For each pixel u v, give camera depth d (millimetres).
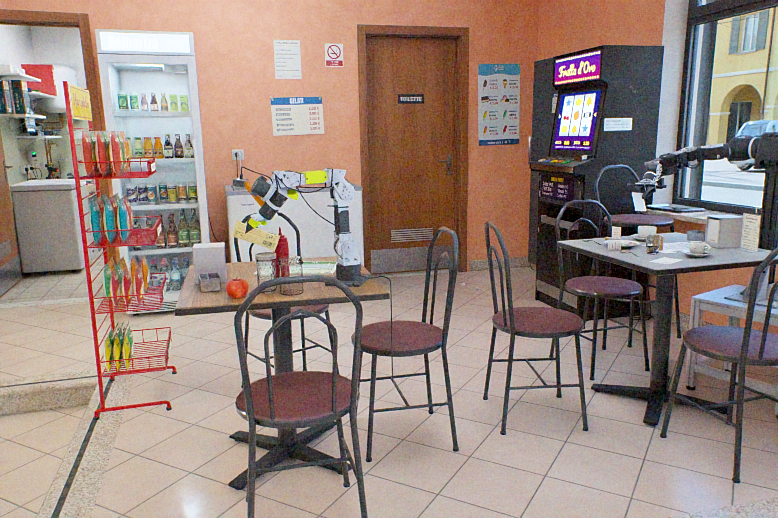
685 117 4237
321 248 4799
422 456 2547
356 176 5437
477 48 5516
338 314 4553
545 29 5516
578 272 4246
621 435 2703
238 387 3272
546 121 5266
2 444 3030
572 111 4380
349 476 2409
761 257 2650
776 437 2681
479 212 5811
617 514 2157
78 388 3412
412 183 5697
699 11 4024
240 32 4974
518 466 2463
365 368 3501
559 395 3081
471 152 5680
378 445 2641
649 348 3758
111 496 2316
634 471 2422
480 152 5704
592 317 4314
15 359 3760
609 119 4066
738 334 2551
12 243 5613
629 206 4228
